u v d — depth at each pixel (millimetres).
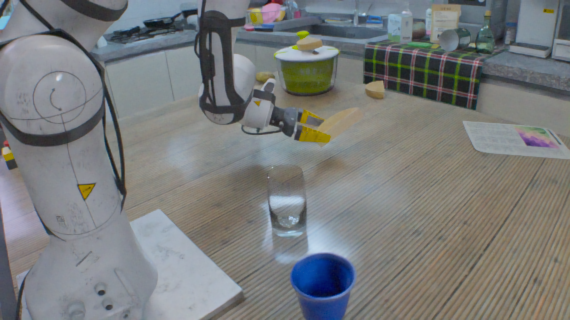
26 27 356
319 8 2714
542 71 1191
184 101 1400
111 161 463
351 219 670
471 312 457
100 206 424
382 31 2226
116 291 457
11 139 322
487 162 822
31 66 274
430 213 666
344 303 432
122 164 452
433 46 1583
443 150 892
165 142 1049
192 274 545
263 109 846
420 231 623
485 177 763
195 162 920
